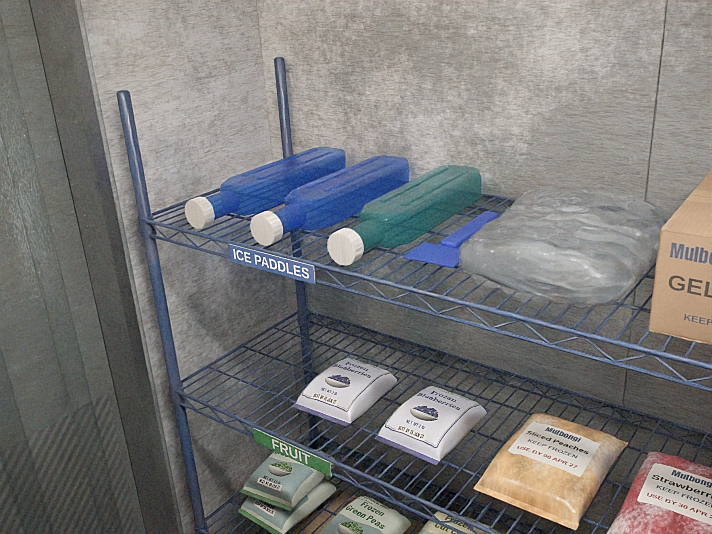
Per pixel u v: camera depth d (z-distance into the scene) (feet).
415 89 4.970
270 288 6.327
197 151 5.361
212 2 5.195
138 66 4.812
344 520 5.524
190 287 5.578
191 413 5.861
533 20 4.316
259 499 5.670
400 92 5.051
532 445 4.188
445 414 4.502
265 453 6.740
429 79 4.877
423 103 4.971
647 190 4.269
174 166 5.219
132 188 4.969
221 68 5.385
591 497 3.943
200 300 5.689
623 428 4.931
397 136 5.197
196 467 6.036
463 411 4.553
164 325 5.087
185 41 5.075
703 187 3.341
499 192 4.862
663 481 3.857
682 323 2.990
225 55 5.390
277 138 5.913
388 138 5.251
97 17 4.506
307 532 5.998
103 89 4.640
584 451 4.116
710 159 4.000
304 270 3.990
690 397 4.563
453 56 4.712
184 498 5.996
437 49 4.763
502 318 5.209
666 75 3.983
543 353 5.105
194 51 5.155
